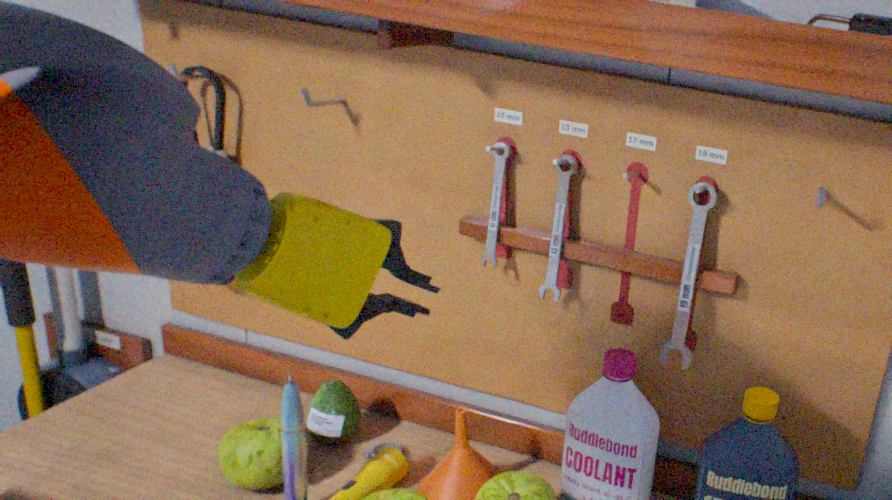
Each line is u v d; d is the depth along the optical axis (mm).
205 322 1221
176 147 547
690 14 699
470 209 1020
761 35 689
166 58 1070
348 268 687
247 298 1165
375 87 1001
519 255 1023
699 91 896
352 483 958
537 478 950
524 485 934
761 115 886
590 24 725
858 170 877
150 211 532
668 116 914
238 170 603
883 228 890
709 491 901
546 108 950
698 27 701
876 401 957
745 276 951
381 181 1042
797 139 884
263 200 613
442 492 983
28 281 1141
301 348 1187
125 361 1270
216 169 580
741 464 882
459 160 1002
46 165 481
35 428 1033
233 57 1042
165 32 1057
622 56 727
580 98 935
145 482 966
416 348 1113
